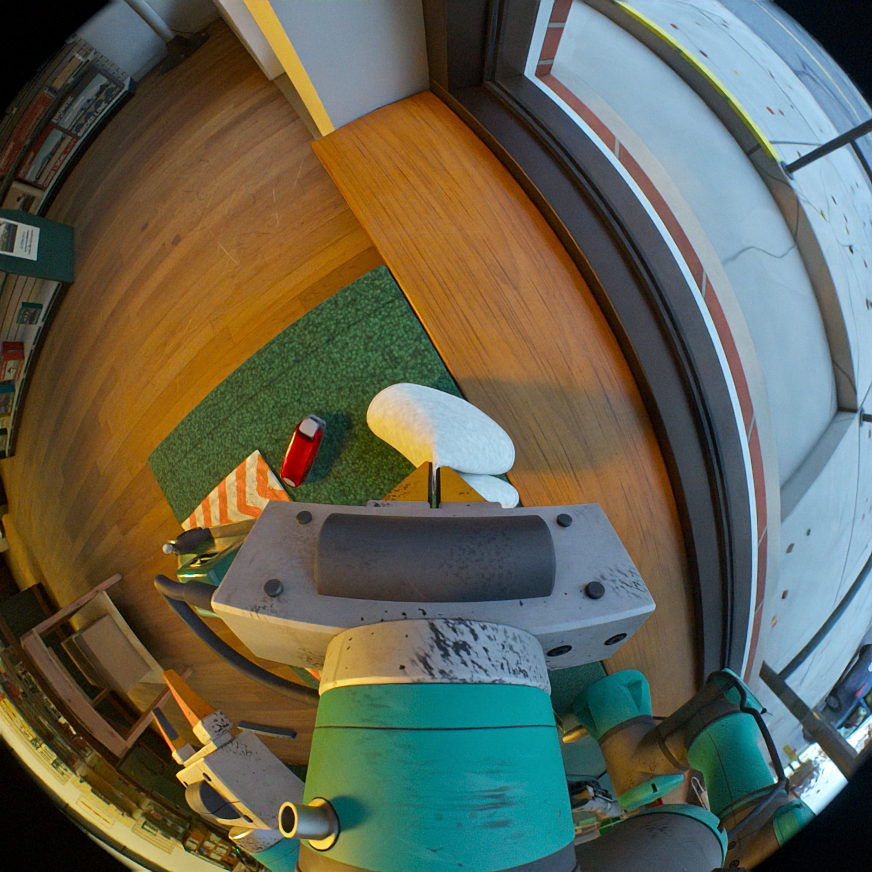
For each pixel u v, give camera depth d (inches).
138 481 37.35
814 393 30.85
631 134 9.98
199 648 42.44
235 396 11.49
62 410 36.75
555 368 10.93
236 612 2.67
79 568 43.63
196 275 32.49
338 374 11.23
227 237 31.68
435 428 7.31
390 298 10.79
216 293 32.83
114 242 31.46
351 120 9.63
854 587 11.40
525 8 4.07
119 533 39.53
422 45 6.39
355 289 10.77
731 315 11.19
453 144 9.72
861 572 11.52
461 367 11.06
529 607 3.01
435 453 6.58
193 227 31.39
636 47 22.09
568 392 11.03
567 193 9.23
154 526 38.40
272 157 29.77
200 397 34.83
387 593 3.05
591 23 21.53
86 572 43.35
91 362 34.86
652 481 11.38
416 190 10.12
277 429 11.60
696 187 27.83
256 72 26.12
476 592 3.07
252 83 26.70
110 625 34.19
